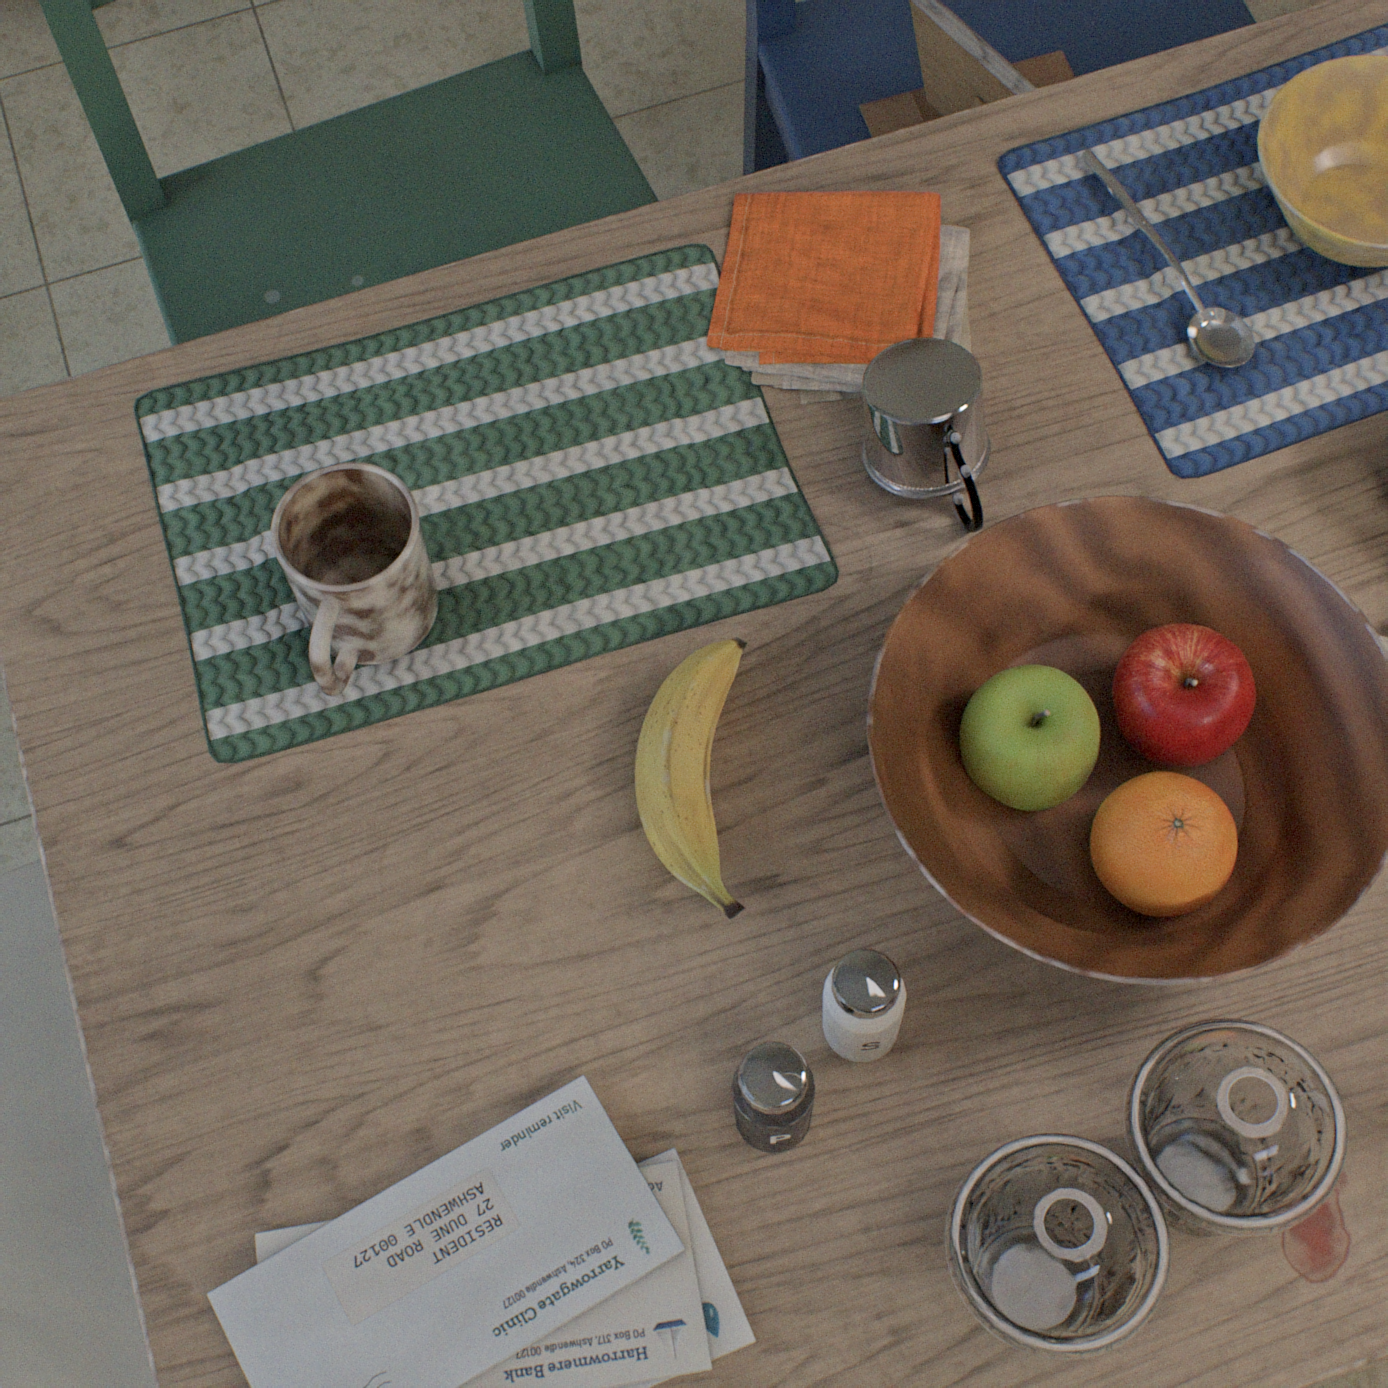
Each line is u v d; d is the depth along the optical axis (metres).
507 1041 1.156
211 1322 1.099
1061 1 1.842
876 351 1.324
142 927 1.197
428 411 1.336
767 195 1.383
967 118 1.417
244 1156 1.136
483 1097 1.143
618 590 1.272
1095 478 1.290
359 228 1.777
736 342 1.340
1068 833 1.184
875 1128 1.124
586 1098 1.129
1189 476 1.285
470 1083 1.147
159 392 1.353
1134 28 1.824
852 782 1.211
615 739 1.232
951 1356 1.071
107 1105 1.153
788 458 1.309
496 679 1.251
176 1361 1.091
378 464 1.321
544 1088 1.143
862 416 1.319
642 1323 1.080
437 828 1.213
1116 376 1.321
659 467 1.308
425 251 1.762
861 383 1.321
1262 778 1.187
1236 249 1.356
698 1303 1.083
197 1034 1.168
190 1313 1.102
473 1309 1.084
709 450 1.312
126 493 1.325
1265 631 1.187
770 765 1.219
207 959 1.186
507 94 1.831
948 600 1.183
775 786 1.213
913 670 1.171
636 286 1.369
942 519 1.284
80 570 1.302
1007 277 1.359
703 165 2.361
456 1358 1.074
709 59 2.428
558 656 1.255
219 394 1.349
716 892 1.156
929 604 1.175
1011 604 1.205
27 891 1.530
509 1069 1.149
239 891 1.203
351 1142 1.136
